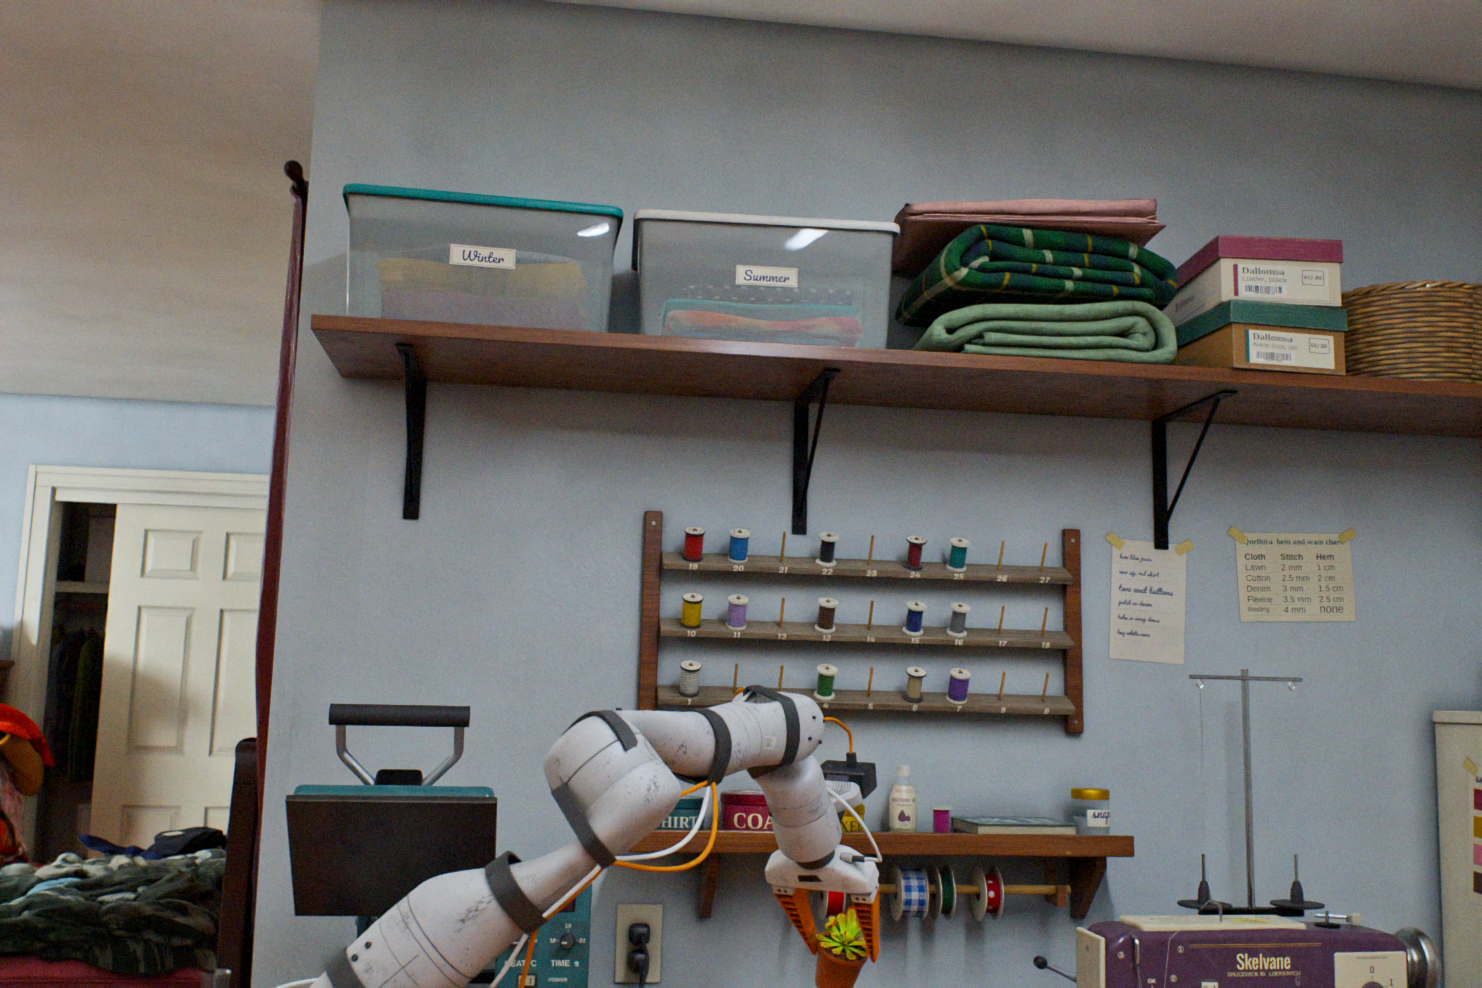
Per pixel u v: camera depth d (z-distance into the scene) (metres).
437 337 1.906
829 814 1.547
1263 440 2.387
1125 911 2.233
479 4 2.295
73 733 5.746
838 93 2.366
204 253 3.736
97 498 5.672
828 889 1.592
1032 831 2.109
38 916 3.004
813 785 1.515
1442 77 2.508
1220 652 2.320
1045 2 2.281
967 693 2.229
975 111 2.398
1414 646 2.373
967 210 2.059
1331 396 2.142
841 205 2.337
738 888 2.149
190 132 2.905
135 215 3.437
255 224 3.488
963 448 2.307
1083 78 2.437
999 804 2.228
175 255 3.759
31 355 4.979
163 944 3.039
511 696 2.141
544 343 1.925
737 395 2.233
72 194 3.293
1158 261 2.102
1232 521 2.357
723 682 2.191
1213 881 2.261
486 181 2.254
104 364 5.100
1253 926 1.859
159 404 5.760
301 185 2.571
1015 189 2.388
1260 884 2.272
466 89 2.271
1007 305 2.040
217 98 2.731
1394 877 2.307
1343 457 2.404
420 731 2.113
